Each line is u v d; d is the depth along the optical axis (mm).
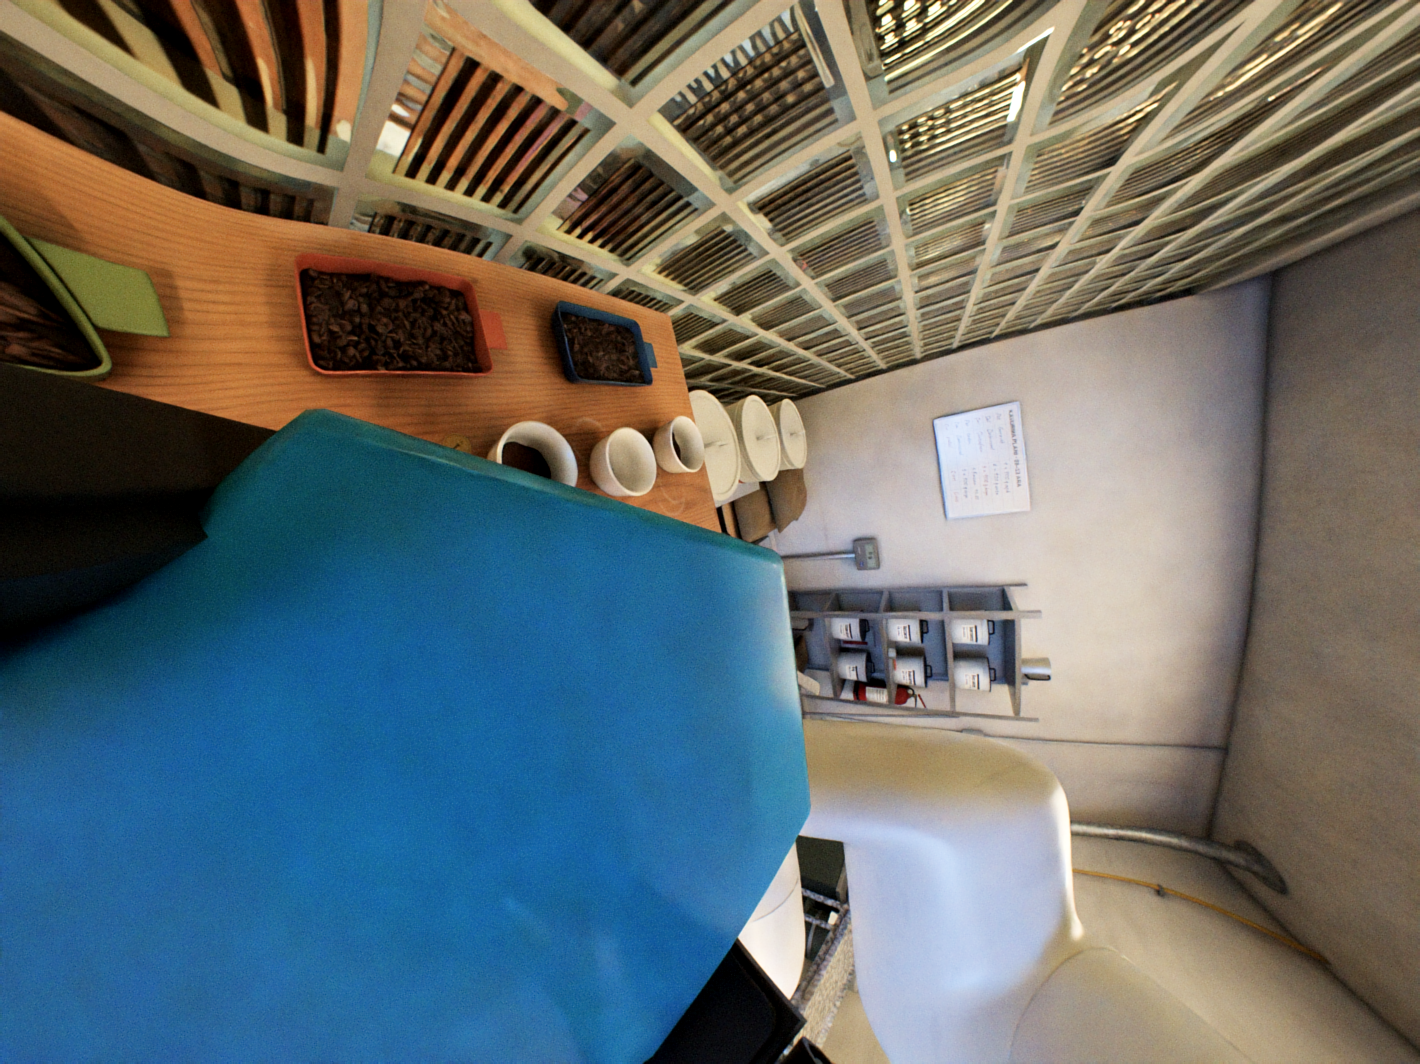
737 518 2244
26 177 141
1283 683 1234
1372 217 844
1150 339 1401
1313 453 1069
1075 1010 66
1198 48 291
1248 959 1327
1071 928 82
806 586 2876
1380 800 1070
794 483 2171
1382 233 929
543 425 336
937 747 123
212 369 182
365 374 250
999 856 86
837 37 241
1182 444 1426
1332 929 1255
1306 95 393
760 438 1238
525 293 398
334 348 236
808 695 2664
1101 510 1723
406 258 293
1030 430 1835
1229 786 1499
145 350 155
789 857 156
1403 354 908
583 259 512
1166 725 1685
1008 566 2064
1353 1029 1224
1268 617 1276
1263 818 1359
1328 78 382
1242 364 1211
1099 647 1857
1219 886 1504
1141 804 1820
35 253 128
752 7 209
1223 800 1535
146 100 173
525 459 358
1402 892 1097
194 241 171
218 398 185
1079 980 70
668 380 610
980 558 2144
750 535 2191
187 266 169
